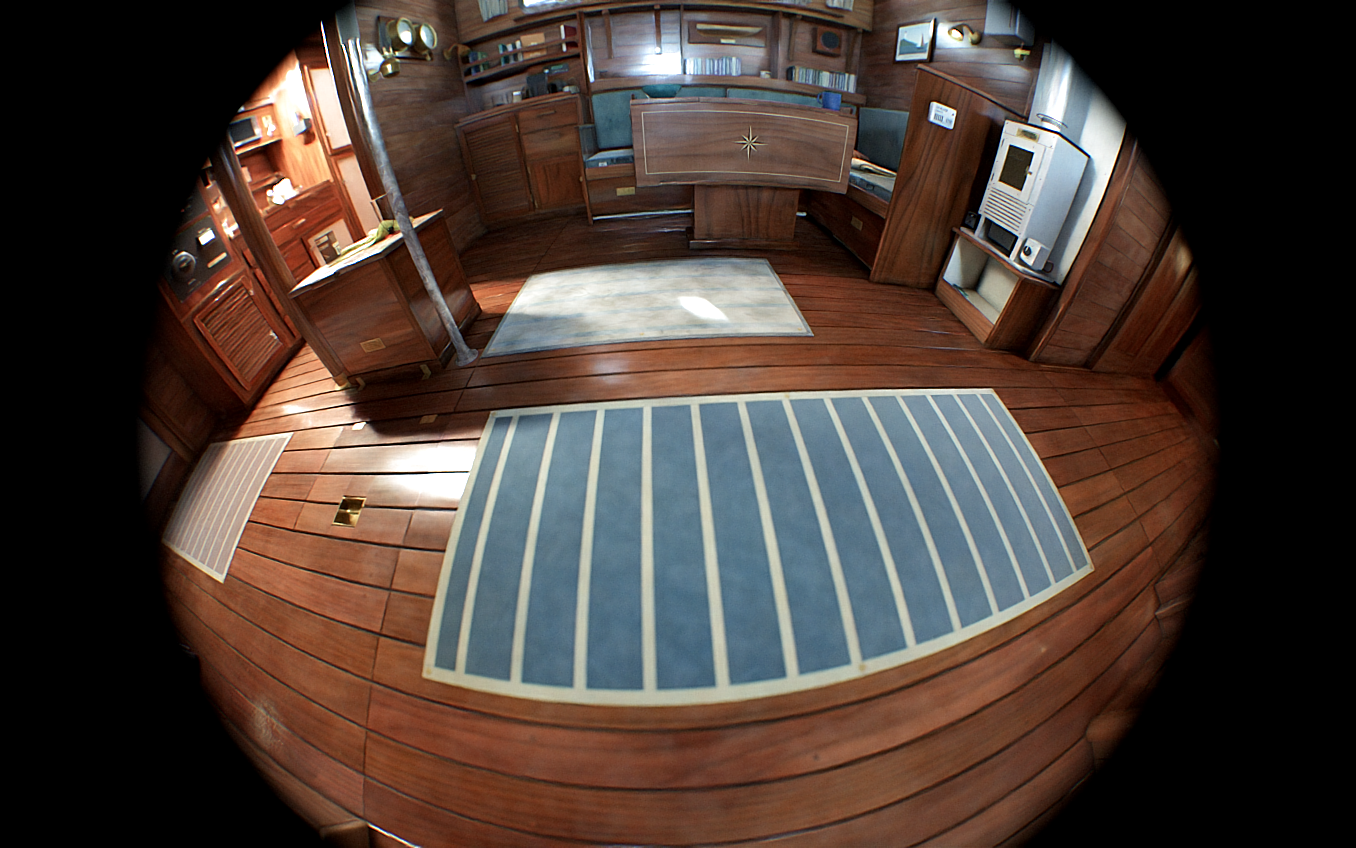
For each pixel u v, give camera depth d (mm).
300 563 562
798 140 1102
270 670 357
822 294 1271
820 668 478
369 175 955
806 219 2003
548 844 280
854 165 1430
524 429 843
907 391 898
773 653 504
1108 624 369
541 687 467
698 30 1401
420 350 963
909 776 323
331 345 871
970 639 463
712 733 424
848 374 952
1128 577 418
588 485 734
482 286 1462
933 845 216
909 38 946
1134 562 436
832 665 479
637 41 1467
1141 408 842
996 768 278
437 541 643
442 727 396
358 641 471
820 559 609
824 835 282
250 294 892
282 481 731
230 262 715
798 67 1527
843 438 795
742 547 635
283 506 669
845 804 315
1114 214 448
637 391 922
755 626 537
